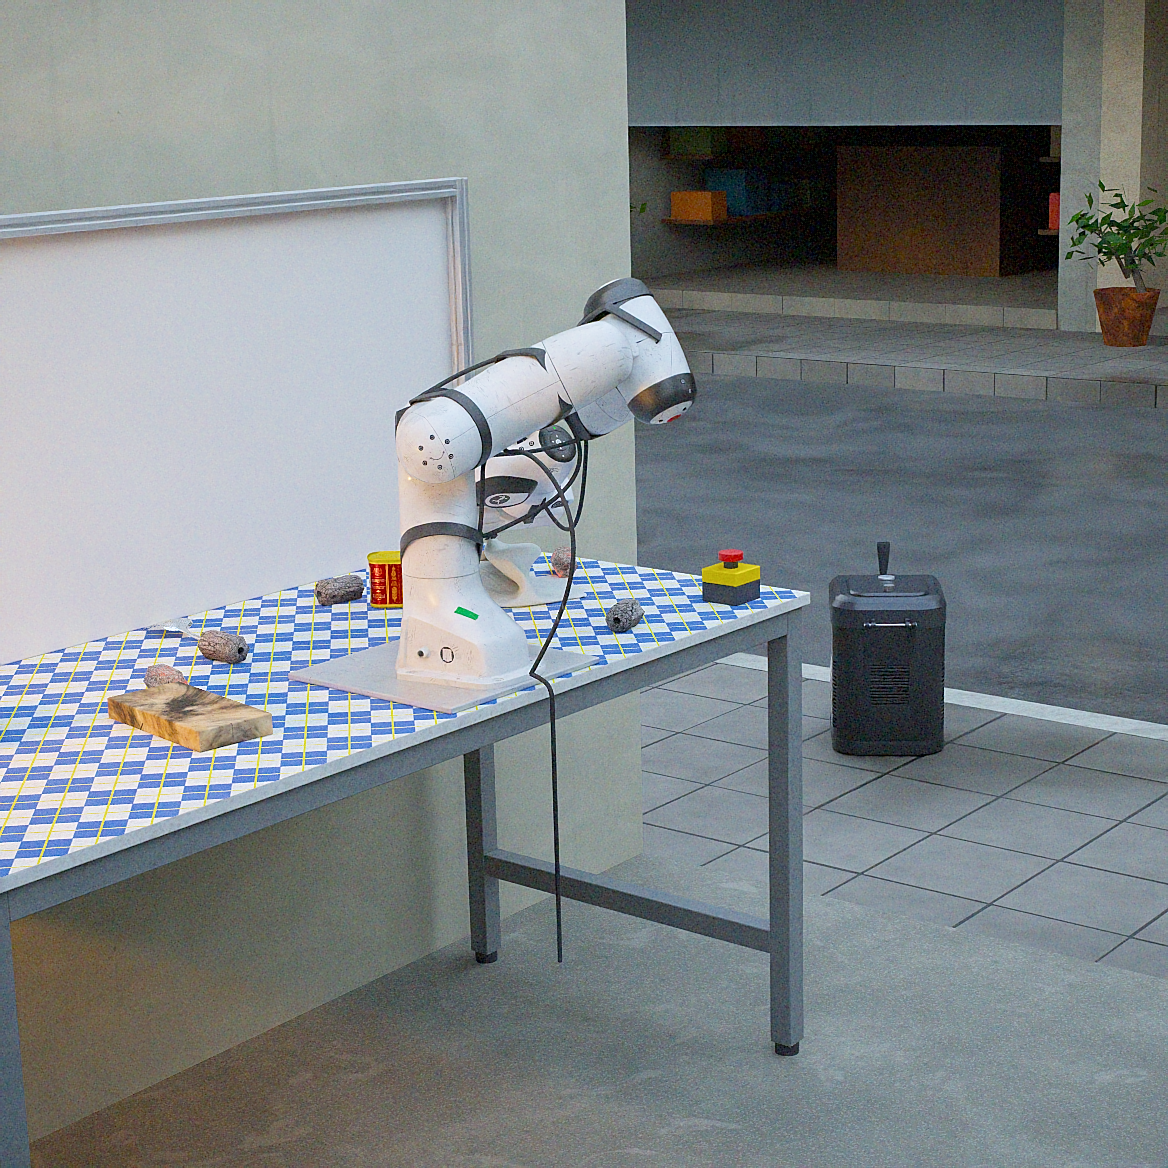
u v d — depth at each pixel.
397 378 3.930
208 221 3.554
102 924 3.649
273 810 2.792
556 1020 3.988
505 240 4.226
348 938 4.117
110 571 3.488
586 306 3.228
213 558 3.650
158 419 3.525
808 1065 3.784
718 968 4.196
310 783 2.837
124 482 3.488
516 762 4.441
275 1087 3.756
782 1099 3.664
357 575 3.701
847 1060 3.799
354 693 3.150
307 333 3.750
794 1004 3.802
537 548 3.778
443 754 3.027
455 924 4.353
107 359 3.433
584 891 4.043
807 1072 3.759
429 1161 3.489
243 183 3.695
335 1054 3.875
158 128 3.541
